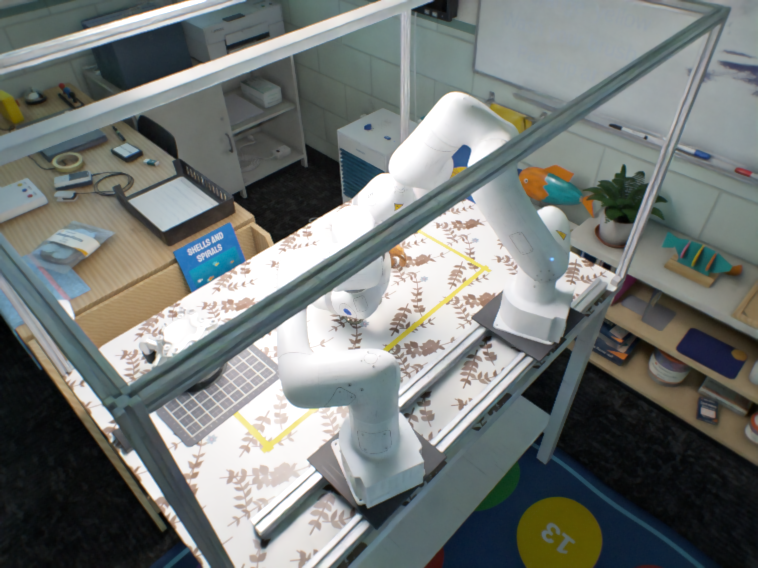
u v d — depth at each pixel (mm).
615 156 1950
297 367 783
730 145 1652
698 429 2016
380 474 887
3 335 2456
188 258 1687
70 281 1616
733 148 1650
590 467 1946
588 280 1353
